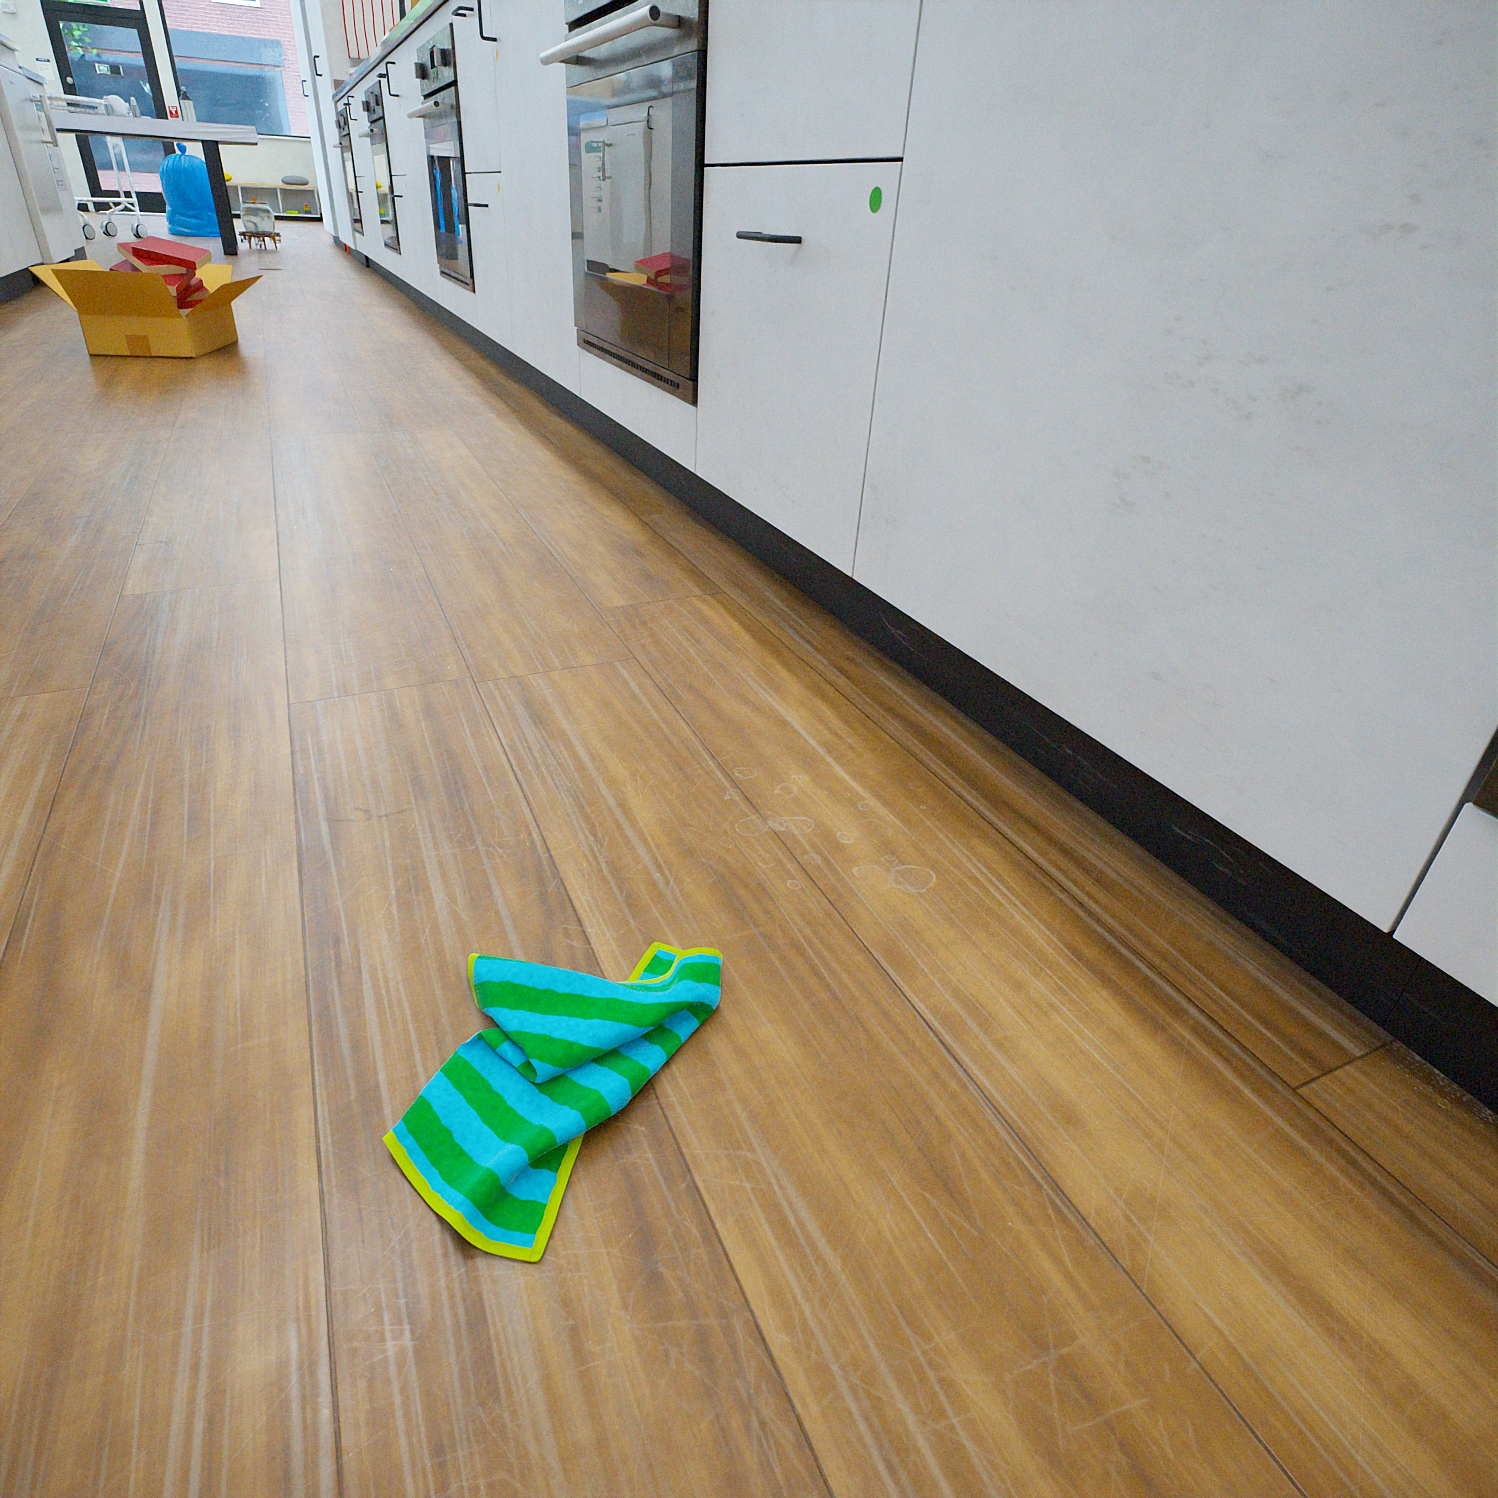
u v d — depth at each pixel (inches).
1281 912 25.84
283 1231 17.85
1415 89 17.63
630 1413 15.44
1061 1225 18.68
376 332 128.47
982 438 30.50
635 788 31.85
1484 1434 15.75
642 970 24.20
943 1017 23.39
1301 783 22.17
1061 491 27.69
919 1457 15.08
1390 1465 15.29
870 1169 19.58
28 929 24.61
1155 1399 15.99
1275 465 21.43
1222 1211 19.11
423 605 44.99
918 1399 15.82
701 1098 20.94
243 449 69.39
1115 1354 16.59
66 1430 14.87
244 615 42.97
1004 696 35.21
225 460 66.45
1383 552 19.57
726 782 32.45
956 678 37.78
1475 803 18.55
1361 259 19.00
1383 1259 18.37
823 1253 17.96
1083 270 25.56
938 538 33.57
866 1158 19.80
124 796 30.06
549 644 41.75
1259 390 21.48
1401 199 18.15
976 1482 14.82
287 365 102.03
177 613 42.82
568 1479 14.61
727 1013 23.18
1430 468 18.48
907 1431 15.40
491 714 35.90
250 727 34.21
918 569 35.03
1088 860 29.45
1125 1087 21.75
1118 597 26.36
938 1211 18.82
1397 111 17.96
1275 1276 17.97
